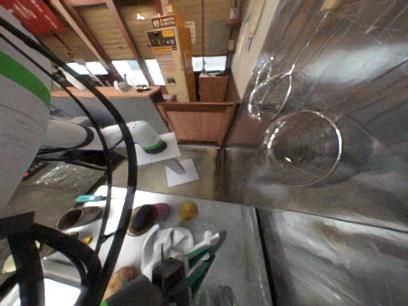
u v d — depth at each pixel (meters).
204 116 0.964
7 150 0.063
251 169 0.438
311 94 0.202
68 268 0.305
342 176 0.141
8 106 0.067
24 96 0.077
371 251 0.110
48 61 0.122
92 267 0.062
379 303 0.101
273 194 0.277
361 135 0.128
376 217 0.109
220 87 2.117
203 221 0.384
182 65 1.699
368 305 0.107
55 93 0.919
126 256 0.328
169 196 0.453
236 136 0.783
